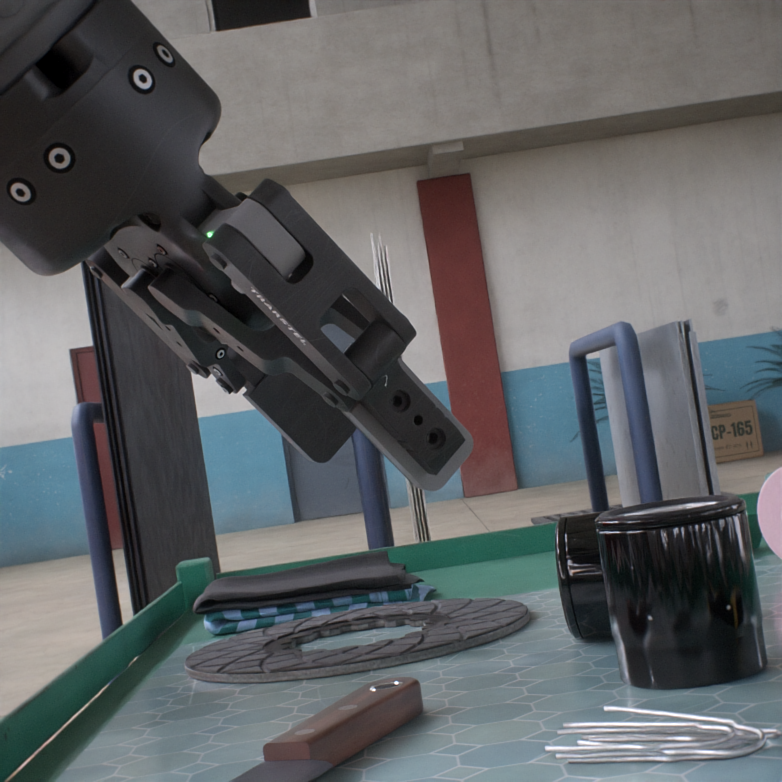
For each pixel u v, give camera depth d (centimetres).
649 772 49.0
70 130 37.0
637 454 223.7
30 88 36.4
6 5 35.3
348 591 101.8
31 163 37.2
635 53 1282.3
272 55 1280.6
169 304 40.6
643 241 1434.4
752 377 1433.0
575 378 283.7
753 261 1434.7
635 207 1434.8
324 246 36.8
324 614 102.0
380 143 1280.0
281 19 1911.2
